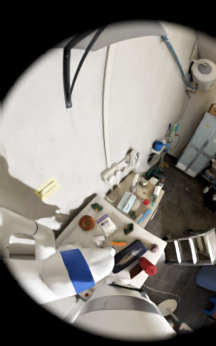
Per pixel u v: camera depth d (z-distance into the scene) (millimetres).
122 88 254
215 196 1713
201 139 1565
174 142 2388
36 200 183
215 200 1652
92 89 170
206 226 1544
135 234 457
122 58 127
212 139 1407
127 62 154
